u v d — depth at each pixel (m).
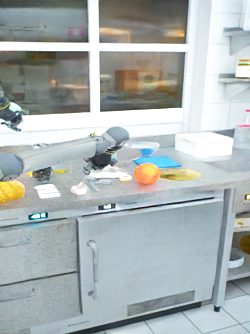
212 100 2.405
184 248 1.823
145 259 1.765
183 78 2.452
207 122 2.450
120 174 1.823
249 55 2.380
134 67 10.081
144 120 2.433
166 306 1.973
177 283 1.890
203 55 2.315
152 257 1.775
